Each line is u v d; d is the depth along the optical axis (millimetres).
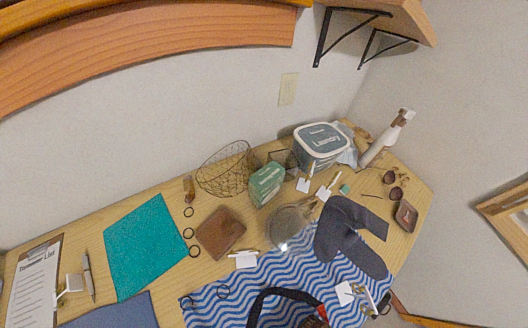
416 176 495
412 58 359
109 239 282
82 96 161
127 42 147
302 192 426
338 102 618
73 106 159
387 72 464
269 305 240
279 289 258
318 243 325
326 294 253
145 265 262
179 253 293
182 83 258
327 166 469
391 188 448
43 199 200
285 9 221
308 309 234
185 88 269
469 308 301
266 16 220
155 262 271
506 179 205
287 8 221
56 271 193
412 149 492
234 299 243
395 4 127
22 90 87
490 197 253
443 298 425
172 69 228
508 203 199
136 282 235
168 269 266
